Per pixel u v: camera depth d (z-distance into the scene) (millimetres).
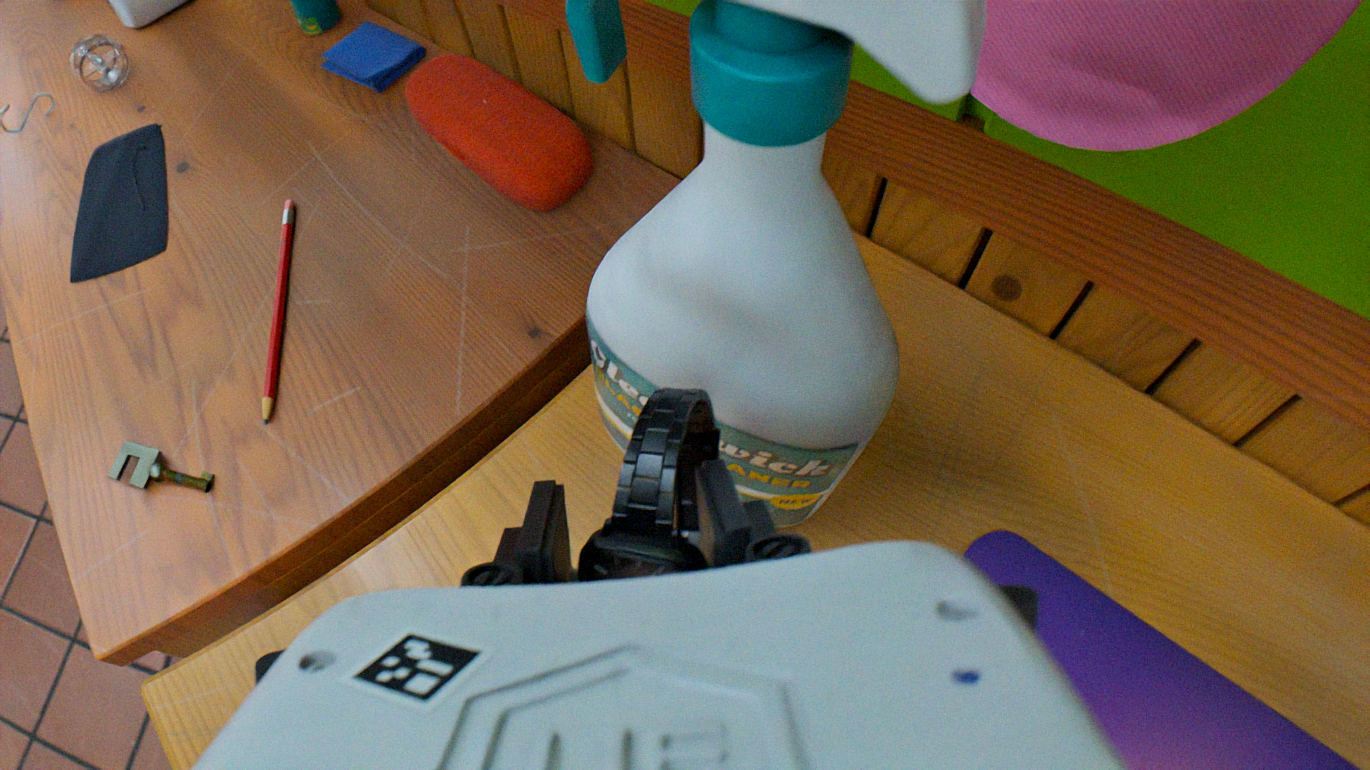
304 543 290
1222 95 71
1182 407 103
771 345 134
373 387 350
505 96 439
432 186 459
